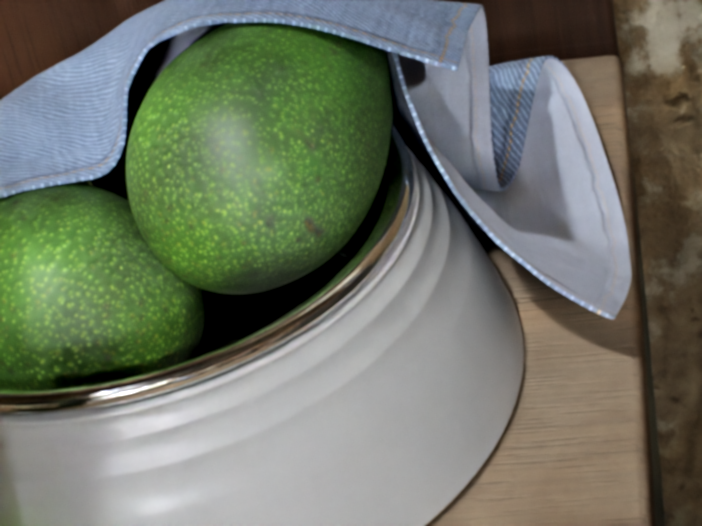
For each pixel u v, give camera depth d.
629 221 0.564
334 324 0.440
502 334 0.495
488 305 0.493
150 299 0.469
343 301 0.443
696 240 0.733
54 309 0.460
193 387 0.425
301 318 0.433
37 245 0.466
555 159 0.590
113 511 0.426
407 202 0.471
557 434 0.480
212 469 0.427
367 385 0.444
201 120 0.449
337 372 0.439
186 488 0.426
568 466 0.468
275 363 0.431
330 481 0.437
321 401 0.436
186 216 0.450
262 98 0.450
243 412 0.428
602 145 0.604
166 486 0.426
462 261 0.489
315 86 0.456
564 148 0.592
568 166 0.586
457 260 0.486
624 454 0.468
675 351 0.768
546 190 0.581
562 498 0.457
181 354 0.479
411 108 0.487
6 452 0.428
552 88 0.608
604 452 0.470
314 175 0.450
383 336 0.449
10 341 0.464
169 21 0.488
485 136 0.566
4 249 0.468
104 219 0.475
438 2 0.534
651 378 0.693
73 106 0.526
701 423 0.790
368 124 0.467
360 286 0.449
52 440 0.425
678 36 0.681
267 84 0.452
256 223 0.447
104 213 0.477
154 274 0.472
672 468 0.807
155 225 0.458
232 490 0.428
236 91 0.450
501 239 0.484
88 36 0.684
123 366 0.466
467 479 0.465
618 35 0.683
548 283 0.479
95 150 0.501
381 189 0.514
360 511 0.442
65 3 0.677
